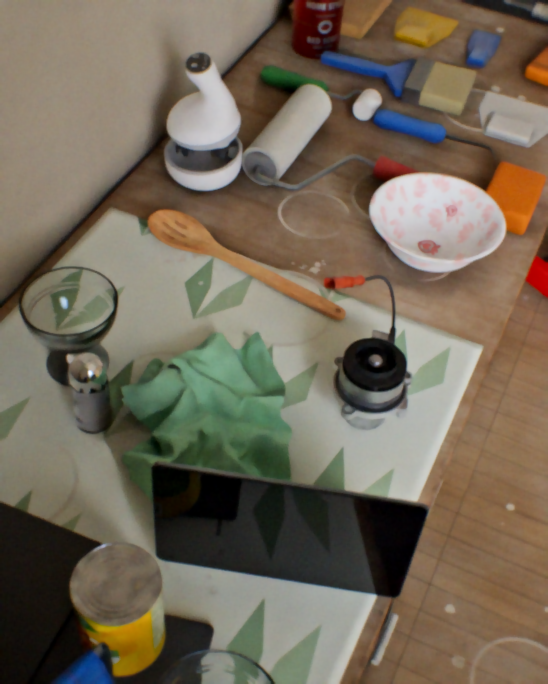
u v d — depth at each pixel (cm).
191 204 125.9
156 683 81.4
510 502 192.8
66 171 115.4
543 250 247.3
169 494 81.0
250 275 117.3
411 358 109.7
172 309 112.4
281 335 110.8
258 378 105.3
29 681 80.2
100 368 93.4
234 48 149.7
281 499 79.1
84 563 77.6
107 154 123.5
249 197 127.7
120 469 96.5
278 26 159.0
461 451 200.8
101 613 74.7
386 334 106.7
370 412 97.6
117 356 106.8
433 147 138.5
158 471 78.6
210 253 117.8
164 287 114.8
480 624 174.1
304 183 125.2
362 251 121.9
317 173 126.8
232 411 100.9
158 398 97.7
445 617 174.6
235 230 122.9
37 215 112.8
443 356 110.3
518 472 198.1
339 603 88.1
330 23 148.3
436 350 110.9
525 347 222.9
